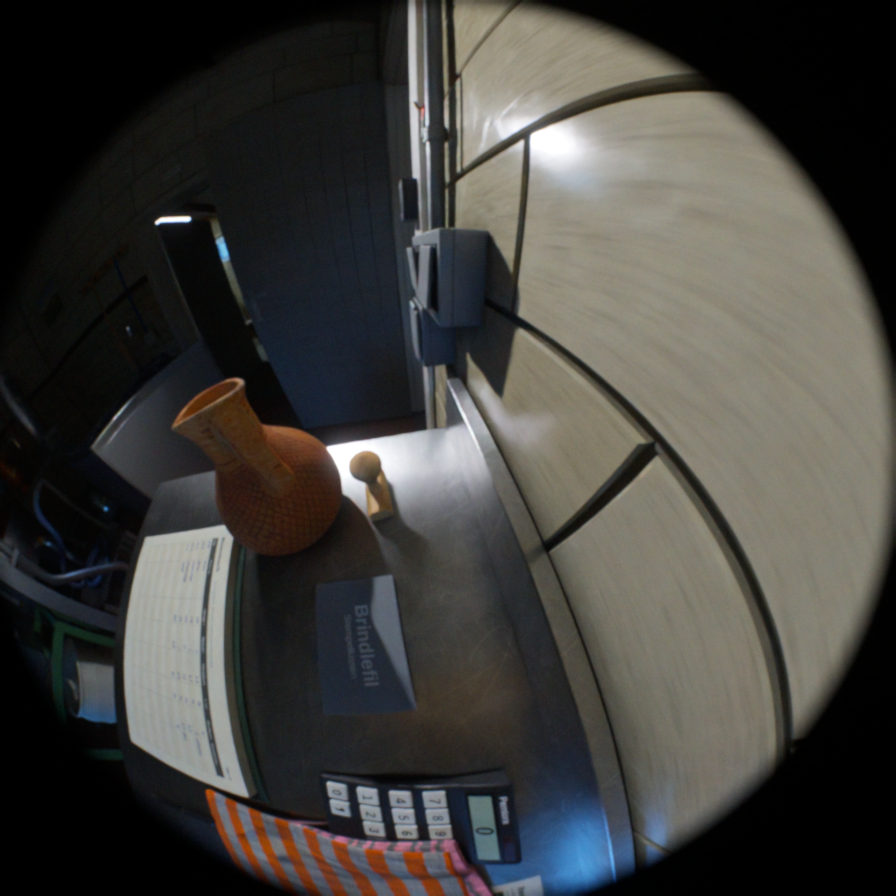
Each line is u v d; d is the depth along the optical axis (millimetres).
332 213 673
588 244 60
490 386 197
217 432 107
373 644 147
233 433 111
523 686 130
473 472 223
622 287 55
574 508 111
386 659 139
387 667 135
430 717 116
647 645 57
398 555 212
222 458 126
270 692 114
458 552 214
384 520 237
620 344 65
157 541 176
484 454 191
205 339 1525
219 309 1670
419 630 166
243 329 2184
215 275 1488
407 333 1274
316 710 112
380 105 296
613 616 79
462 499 253
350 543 219
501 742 98
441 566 205
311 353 1214
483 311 174
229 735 66
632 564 71
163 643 101
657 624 54
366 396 1527
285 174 464
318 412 1561
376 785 66
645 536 66
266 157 363
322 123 314
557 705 88
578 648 94
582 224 57
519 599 146
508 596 169
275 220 620
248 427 120
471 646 156
